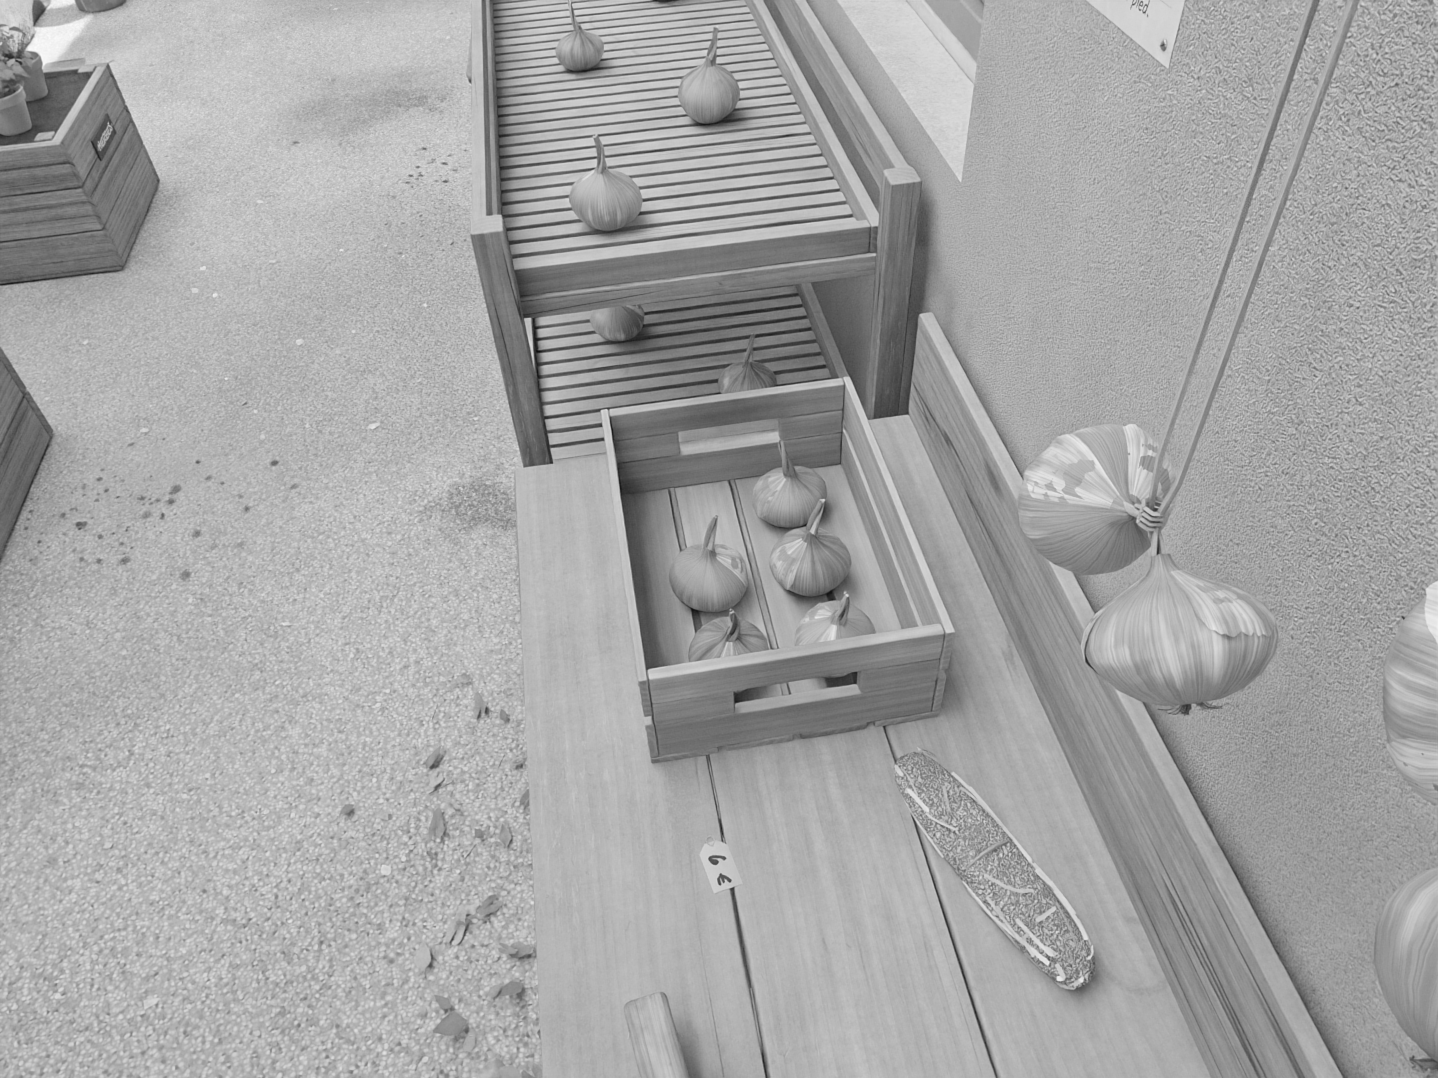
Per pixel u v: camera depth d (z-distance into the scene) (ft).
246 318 10.307
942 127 4.274
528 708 3.697
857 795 3.412
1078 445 2.114
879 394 4.921
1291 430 2.242
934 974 3.007
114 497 8.581
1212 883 2.632
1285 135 2.123
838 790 3.427
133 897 6.162
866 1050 2.873
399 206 11.730
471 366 9.622
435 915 6.020
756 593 3.981
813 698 3.426
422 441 8.920
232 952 5.913
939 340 4.212
